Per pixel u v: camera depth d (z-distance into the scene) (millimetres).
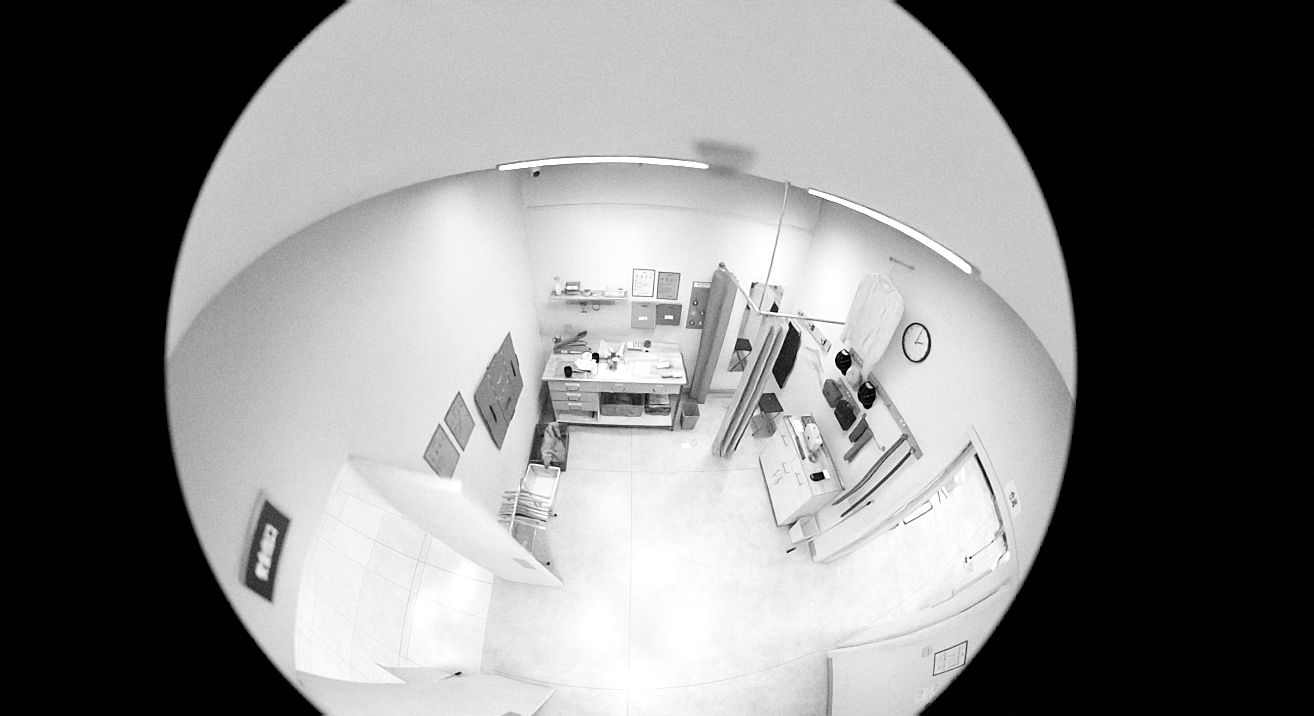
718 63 62
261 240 136
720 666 1395
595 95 127
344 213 584
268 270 311
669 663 1477
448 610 1663
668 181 2286
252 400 286
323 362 608
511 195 2108
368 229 737
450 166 562
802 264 2698
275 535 247
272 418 365
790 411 3087
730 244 2650
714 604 1896
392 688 358
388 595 1565
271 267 321
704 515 2624
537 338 3318
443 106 91
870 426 1723
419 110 83
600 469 3058
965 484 2033
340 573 1492
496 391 2127
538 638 1628
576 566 2214
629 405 3342
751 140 243
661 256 2785
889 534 2021
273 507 281
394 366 1020
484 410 1913
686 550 2343
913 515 2084
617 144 534
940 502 2024
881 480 1435
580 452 3223
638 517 2628
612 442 3346
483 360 1957
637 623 1799
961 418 802
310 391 545
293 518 353
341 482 2404
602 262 2847
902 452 1316
